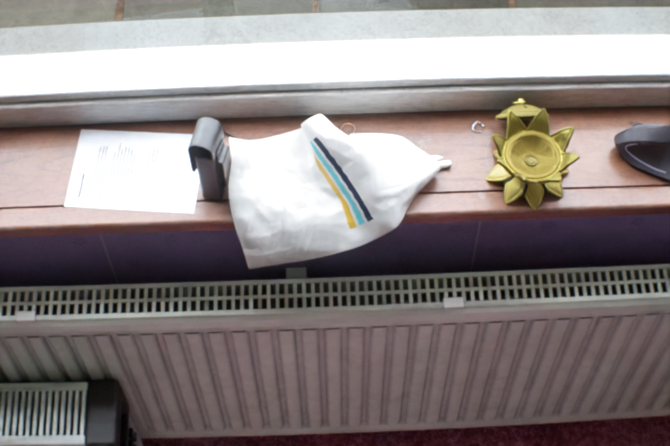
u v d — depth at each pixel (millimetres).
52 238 1603
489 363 1771
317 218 1513
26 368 1735
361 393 1857
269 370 1762
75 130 1594
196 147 1473
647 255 1705
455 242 1650
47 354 1695
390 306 1617
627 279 1662
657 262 1725
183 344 1691
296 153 1552
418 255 1678
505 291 1627
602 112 1602
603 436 2116
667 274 1654
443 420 1976
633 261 1719
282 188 1528
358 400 1876
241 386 1828
